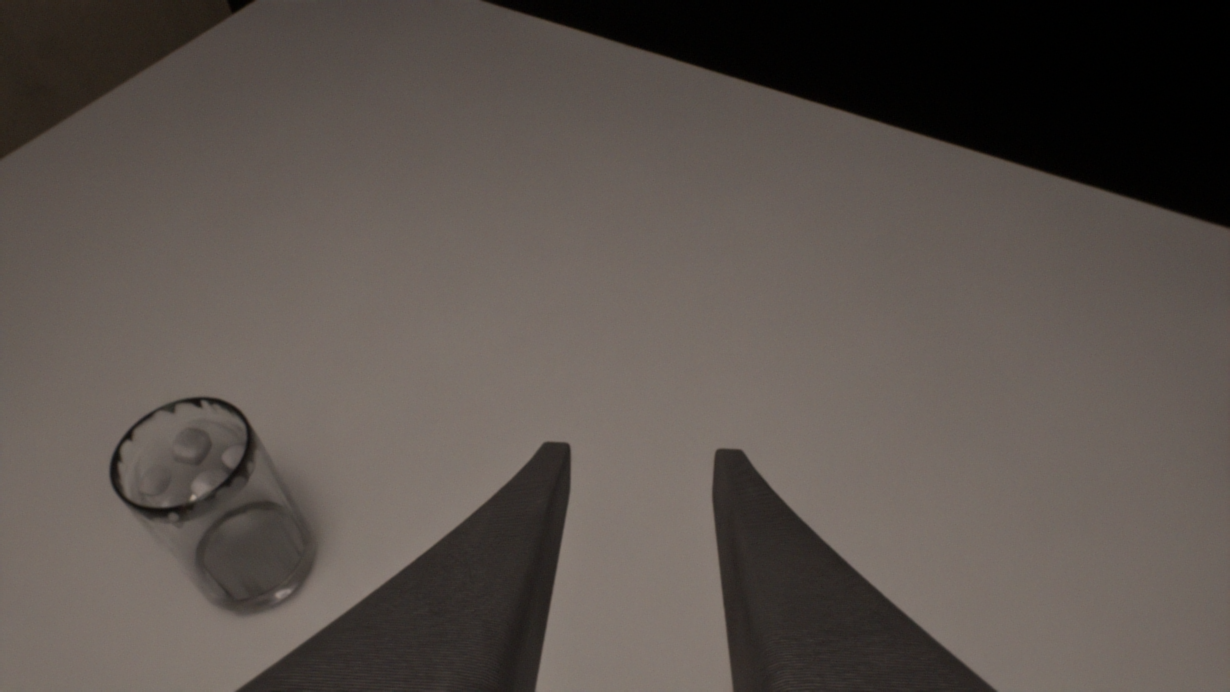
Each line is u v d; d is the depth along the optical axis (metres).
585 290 0.710
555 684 0.513
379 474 0.607
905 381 0.644
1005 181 0.779
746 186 0.784
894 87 1.025
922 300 0.693
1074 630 0.524
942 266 0.716
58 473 0.615
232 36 0.966
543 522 0.098
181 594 0.555
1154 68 0.868
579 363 0.663
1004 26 0.915
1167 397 0.628
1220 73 0.841
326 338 0.686
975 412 0.625
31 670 0.527
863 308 0.689
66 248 0.759
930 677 0.071
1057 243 0.728
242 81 0.911
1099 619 0.528
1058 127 0.957
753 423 0.624
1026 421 0.619
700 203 0.772
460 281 0.721
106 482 0.609
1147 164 0.934
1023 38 0.913
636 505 0.586
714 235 0.746
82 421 0.643
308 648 0.073
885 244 0.733
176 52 0.949
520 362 0.665
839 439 0.614
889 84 1.026
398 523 0.582
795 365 0.656
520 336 0.682
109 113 0.882
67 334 0.697
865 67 1.027
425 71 0.913
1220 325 0.668
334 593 0.553
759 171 0.797
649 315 0.691
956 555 0.557
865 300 0.695
